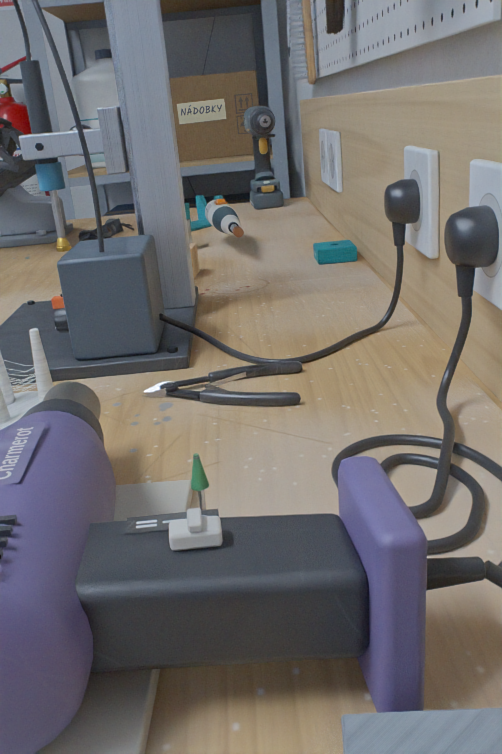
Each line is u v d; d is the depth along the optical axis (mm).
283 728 244
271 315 723
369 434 449
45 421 327
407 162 623
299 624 233
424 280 640
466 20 470
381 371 549
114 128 671
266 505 380
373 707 249
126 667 238
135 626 232
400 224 608
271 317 716
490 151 449
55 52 530
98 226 574
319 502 378
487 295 454
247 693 260
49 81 1717
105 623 231
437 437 437
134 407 526
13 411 521
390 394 505
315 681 262
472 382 512
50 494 264
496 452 412
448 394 496
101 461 324
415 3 584
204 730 246
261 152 1449
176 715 253
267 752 236
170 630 233
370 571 228
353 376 545
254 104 1840
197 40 2165
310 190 1489
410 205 591
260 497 389
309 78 1179
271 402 501
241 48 2177
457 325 554
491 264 439
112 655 235
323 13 1078
